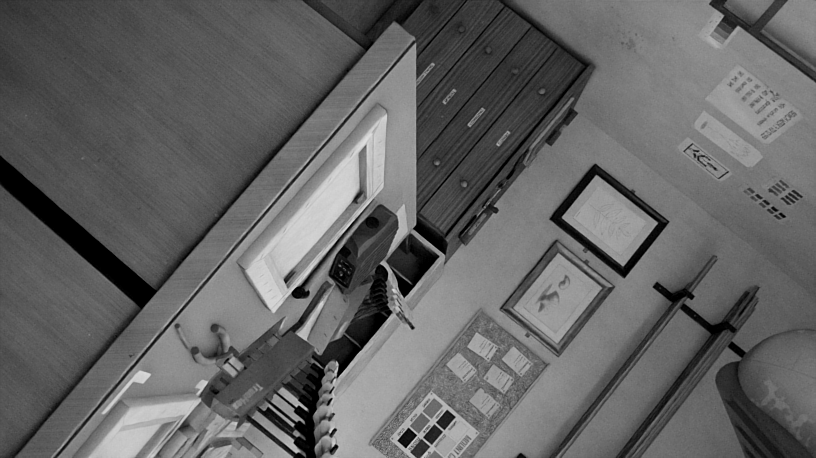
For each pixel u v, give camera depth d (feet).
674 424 15.649
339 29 4.696
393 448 15.619
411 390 15.805
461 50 14.456
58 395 4.392
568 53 14.489
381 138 5.027
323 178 4.642
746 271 16.036
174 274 4.376
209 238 4.400
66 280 4.478
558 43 14.723
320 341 7.917
